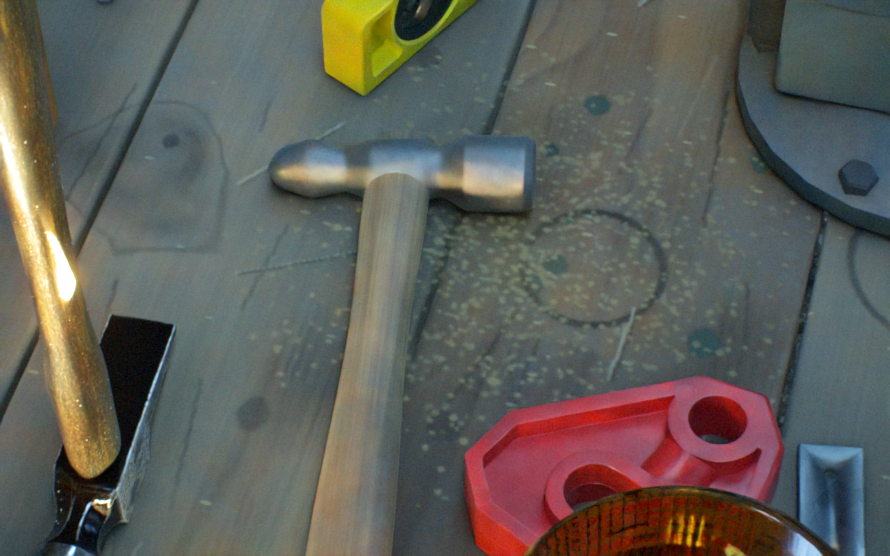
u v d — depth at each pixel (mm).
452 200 893
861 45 869
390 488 803
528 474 809
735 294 880
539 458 813
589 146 926
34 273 707
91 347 748
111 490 793
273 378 856
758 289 881
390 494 801
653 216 904
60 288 715
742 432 823
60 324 728
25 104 644
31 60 636
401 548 810
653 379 855
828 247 894
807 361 861
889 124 892
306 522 817
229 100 942
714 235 898
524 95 943
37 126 655
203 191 912
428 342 866
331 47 933
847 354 863
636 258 891
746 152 924
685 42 962
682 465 801
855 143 894
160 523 817
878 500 822
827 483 821
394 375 832
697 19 970
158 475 830
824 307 876
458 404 848
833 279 885
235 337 868
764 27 900
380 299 850
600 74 951
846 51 873
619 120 935
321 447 837
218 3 977
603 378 856
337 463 806
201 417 845
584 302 877
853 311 875
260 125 934
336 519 790
